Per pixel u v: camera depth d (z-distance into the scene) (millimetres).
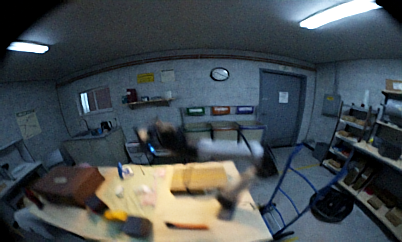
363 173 1045
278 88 2294
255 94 2214
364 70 1001
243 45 1532
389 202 614
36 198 278
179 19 701
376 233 428
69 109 1729
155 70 1762
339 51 1005
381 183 977
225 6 505
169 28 873
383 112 940
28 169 649
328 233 744
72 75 1387
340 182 1345
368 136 1298
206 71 1902
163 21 695
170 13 565
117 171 840
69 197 366
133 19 532
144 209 523
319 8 281
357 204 987
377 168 939
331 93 1877
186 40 1292
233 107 2297
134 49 1307
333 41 785
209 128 1954
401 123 702
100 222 377
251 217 491
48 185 380
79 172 574
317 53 1353
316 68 1978
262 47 1552
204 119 2345
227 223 465
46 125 1316
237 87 2113
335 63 1472
